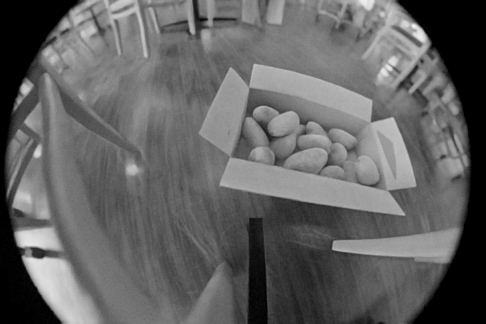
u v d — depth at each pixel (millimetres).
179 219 339
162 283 271
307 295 267
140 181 373
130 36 1014
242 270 296
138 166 391
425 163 445
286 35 892
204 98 508
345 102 360
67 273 230
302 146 378
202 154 412
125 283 54
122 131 445
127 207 341
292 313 248
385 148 303
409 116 598
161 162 399
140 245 305
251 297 228
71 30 637
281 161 408
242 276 290
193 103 497
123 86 566
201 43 750
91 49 1040
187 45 742
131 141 427
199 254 308
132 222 326
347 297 254
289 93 374
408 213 342
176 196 361
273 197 368
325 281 279
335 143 384
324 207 359
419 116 632
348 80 648
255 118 375
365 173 282
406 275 250
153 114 476
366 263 289
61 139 76
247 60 643
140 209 342
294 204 362
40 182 341
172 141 428
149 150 414
